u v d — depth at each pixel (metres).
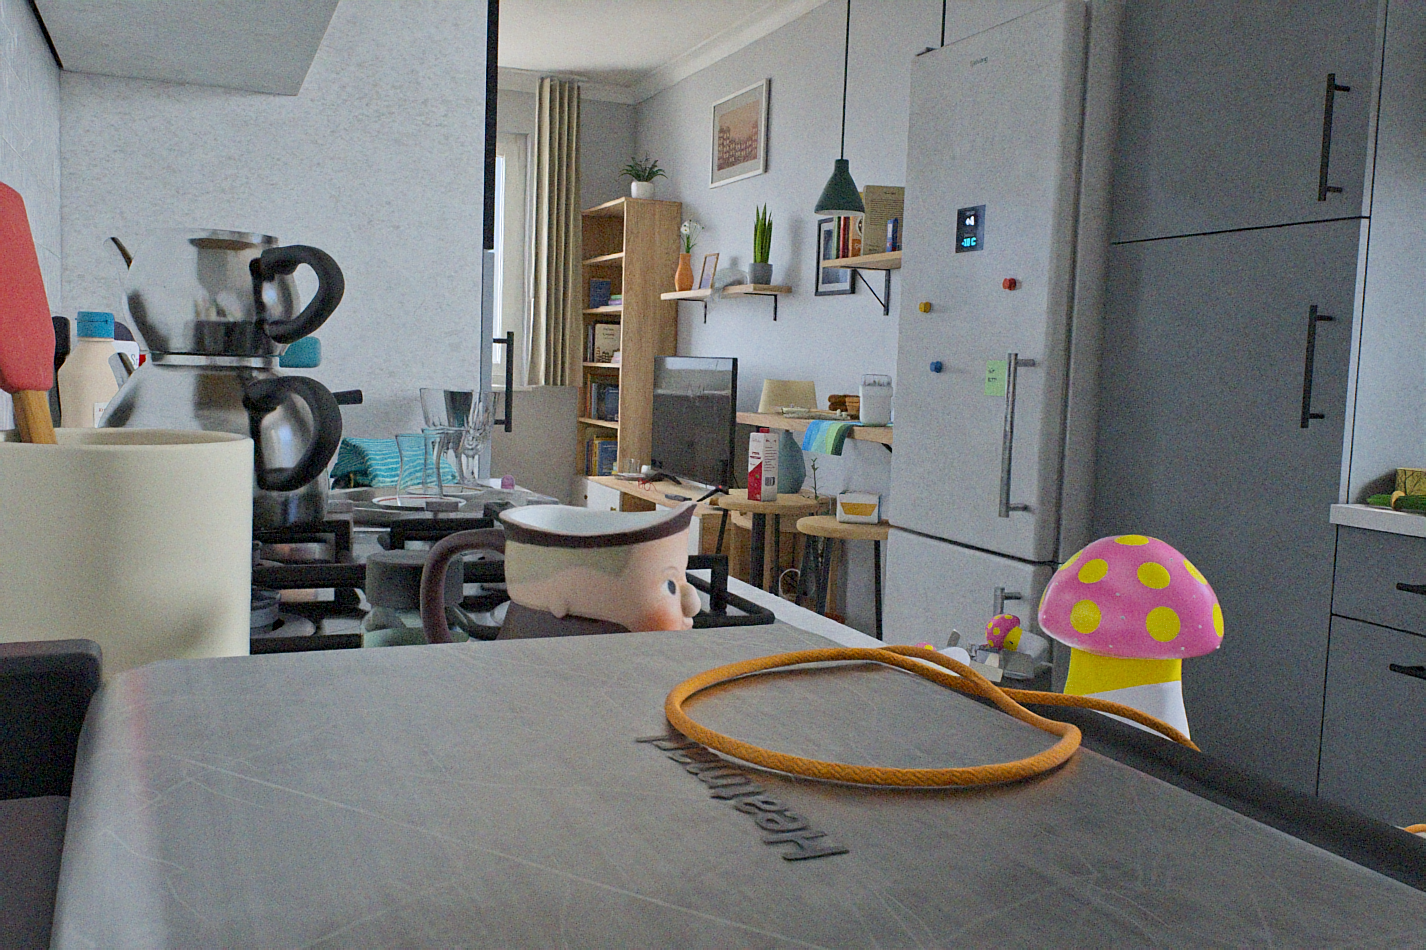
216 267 0.962
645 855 0.184
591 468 7.018
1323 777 2.084
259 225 1.809
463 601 0.954
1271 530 2.185
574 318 6.983
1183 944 0.161
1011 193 2.694
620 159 7.103
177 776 0.210
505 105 6.833
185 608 0.513
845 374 4.845
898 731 0.251
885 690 0.283
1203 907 0.173
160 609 0.505
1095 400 2.641
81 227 1.724
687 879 0.176
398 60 1.860
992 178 2.758
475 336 1.941
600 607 0.446
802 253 5.184
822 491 5.020
